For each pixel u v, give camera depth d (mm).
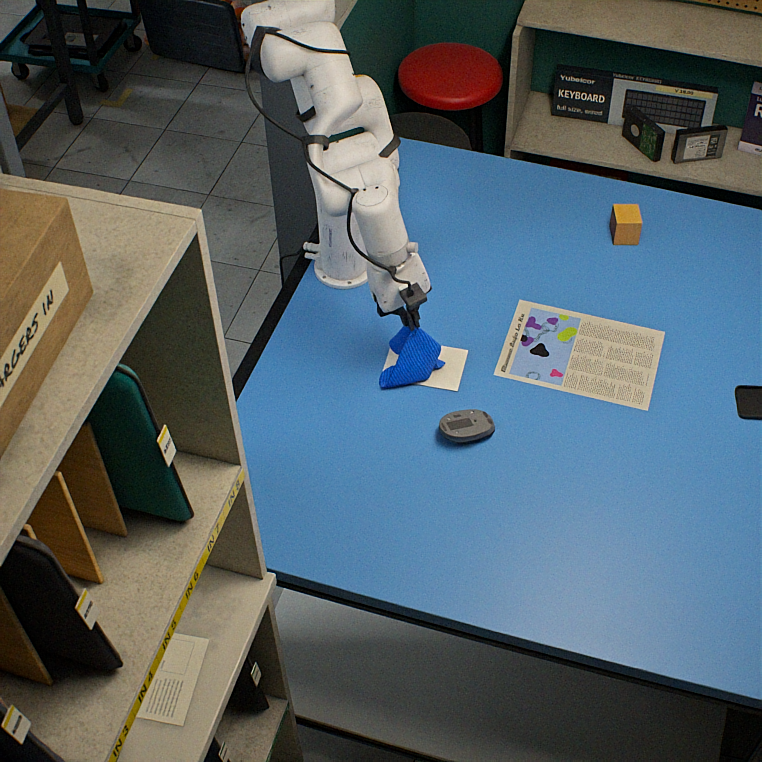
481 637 1869
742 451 2041
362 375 2172
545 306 2286
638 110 3154
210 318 1362
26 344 1040
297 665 2440
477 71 3156
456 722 2348
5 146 1385
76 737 1319
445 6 3257
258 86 4239
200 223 1258
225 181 3872
